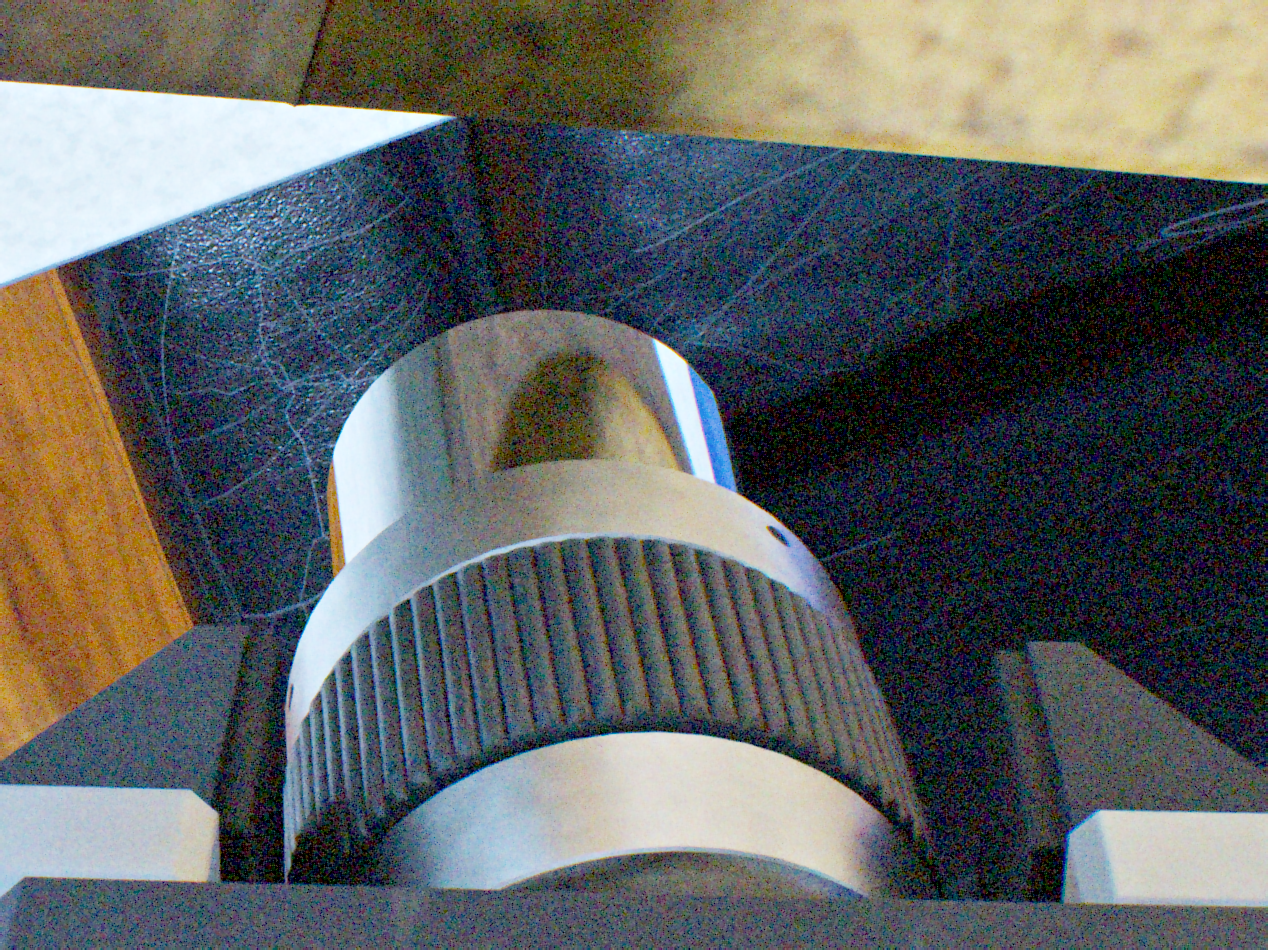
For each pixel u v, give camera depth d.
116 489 1.520
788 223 0.834
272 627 0.632
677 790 0.211
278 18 0.269
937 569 0.813
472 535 0.242
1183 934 0.176
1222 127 0.295
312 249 0.581
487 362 0.272
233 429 0.600
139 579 1.554
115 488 1.520
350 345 0.595
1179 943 0.175
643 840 0.207
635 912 0.180
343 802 0.228
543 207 0.835
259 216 0.575
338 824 0.227
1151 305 0.925
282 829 0.235
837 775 0.220
